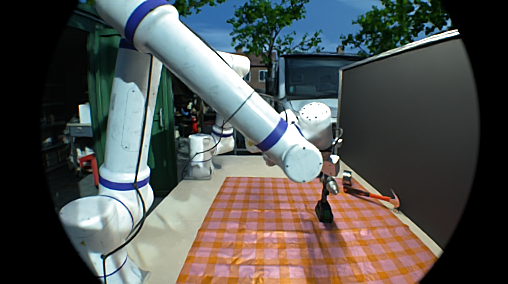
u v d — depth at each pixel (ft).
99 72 6.797
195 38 1.333
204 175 4.392
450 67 2.063
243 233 2.634
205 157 4.423
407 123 2.965
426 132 2.546
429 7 9.954
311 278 1.894
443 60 2.173
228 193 3.776
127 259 1.601
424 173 2.555
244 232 2.647
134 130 1.749
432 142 2.427
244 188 3.998
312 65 12.247
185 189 3.916
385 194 3.507
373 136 4.021
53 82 9.785
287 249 2.337
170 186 7.882
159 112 7.455
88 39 6.471
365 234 2.542
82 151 11.084
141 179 1.889
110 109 1.688
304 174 1.463
